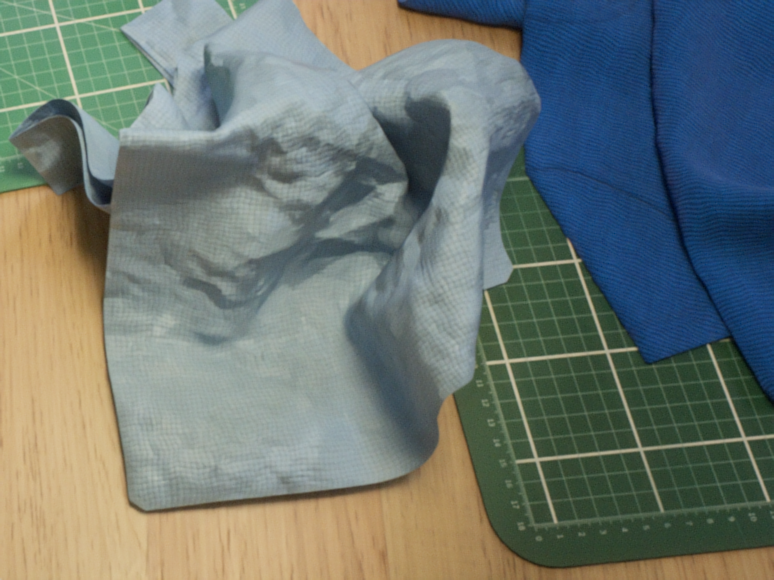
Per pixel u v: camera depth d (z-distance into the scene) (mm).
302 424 552
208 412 556
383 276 541
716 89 630
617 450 556
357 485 543
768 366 564
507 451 556
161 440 547
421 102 523
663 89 627
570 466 553
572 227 604
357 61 658
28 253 609
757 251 588
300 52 638
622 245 599
